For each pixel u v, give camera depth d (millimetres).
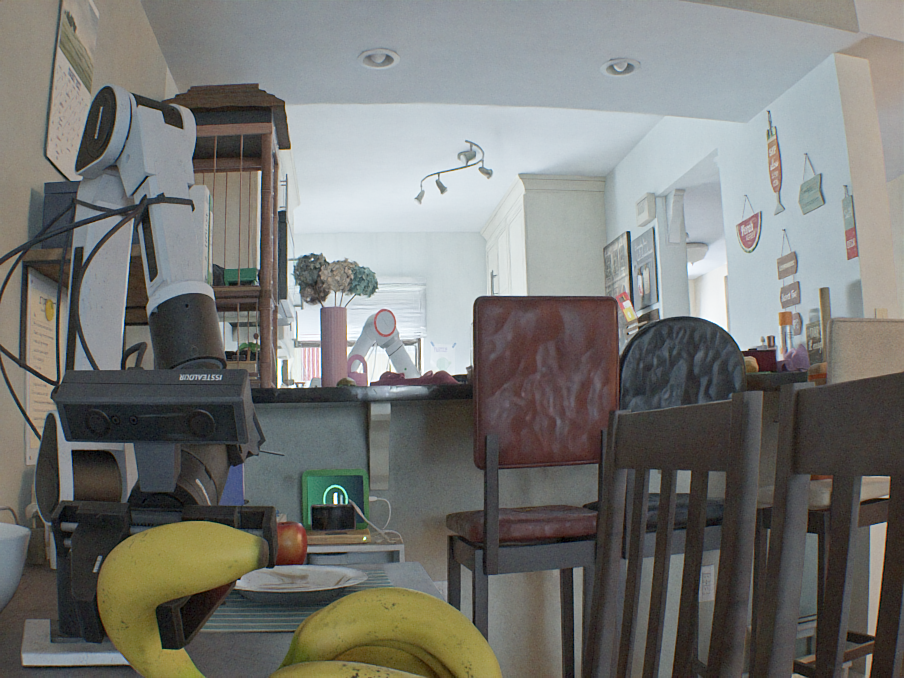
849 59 2821
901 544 543
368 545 2488
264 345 2522
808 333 3030
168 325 607
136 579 355
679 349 2057
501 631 2833
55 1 1602
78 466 696
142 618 387
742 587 841
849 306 2815
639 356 2051
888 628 542
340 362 2876
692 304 7449
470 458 2877
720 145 3907
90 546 444
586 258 5748
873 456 597
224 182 3292
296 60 2949
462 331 7160
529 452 1972
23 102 1459
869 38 2659
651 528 2101
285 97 3274
